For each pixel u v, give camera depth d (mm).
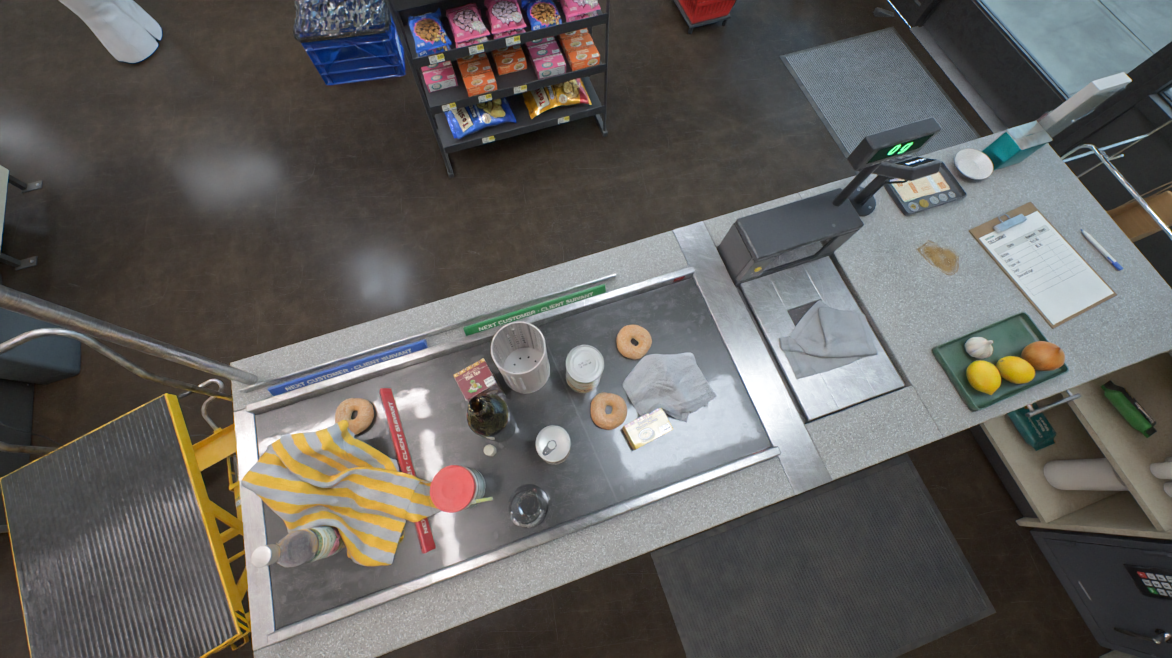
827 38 2635
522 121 2206
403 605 901
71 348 1921
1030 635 1633
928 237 1196
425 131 2382
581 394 1047
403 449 986
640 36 2628
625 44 2606
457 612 897
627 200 2247
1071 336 1105
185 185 2256
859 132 2395
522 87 1983
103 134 2359
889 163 1066
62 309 647
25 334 1078
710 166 2320
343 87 2480
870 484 1797
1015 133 1201
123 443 1219
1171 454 1402
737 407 1039
